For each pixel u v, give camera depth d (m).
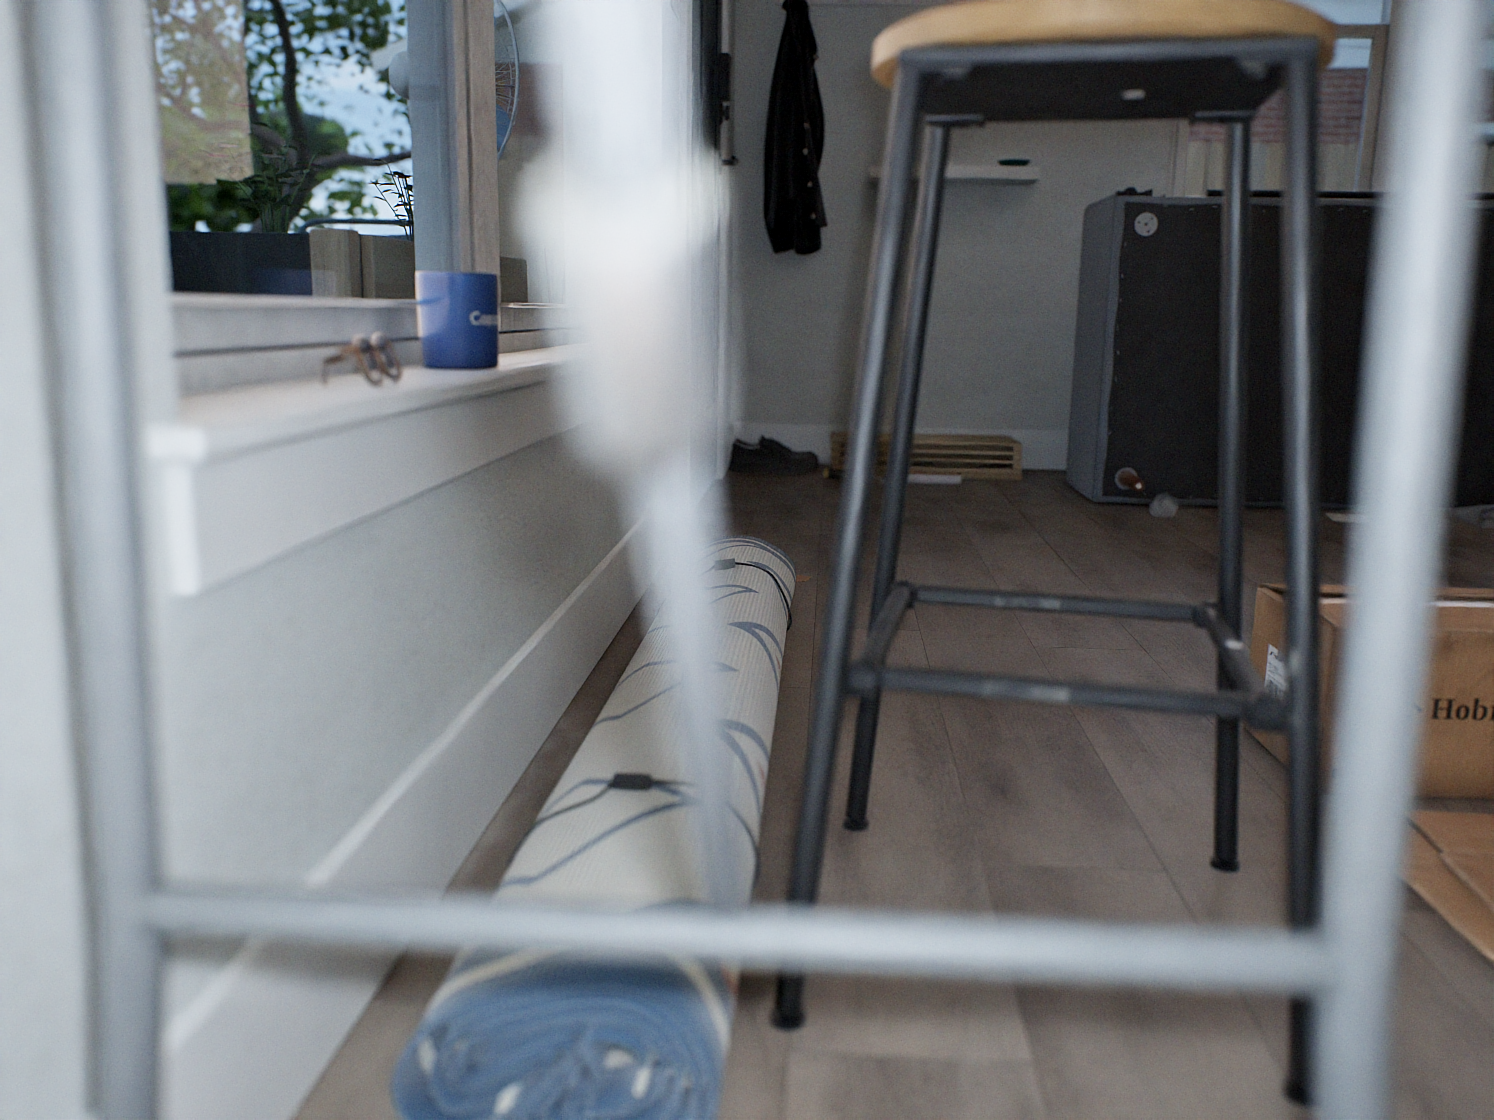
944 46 0.823
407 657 1.046
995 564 2.636
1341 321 3.335
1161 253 3.329
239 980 0.728
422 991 0.962
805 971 0.920
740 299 4.217
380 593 0.978
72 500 0.416
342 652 0.904
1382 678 0.400
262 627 0.775
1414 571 0.391
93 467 0.413
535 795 1.351
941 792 1.380
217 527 0.686
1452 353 0.378
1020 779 1.423
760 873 1.174
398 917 0.443
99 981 0.453
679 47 2.672
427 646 1.097
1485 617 1.394
